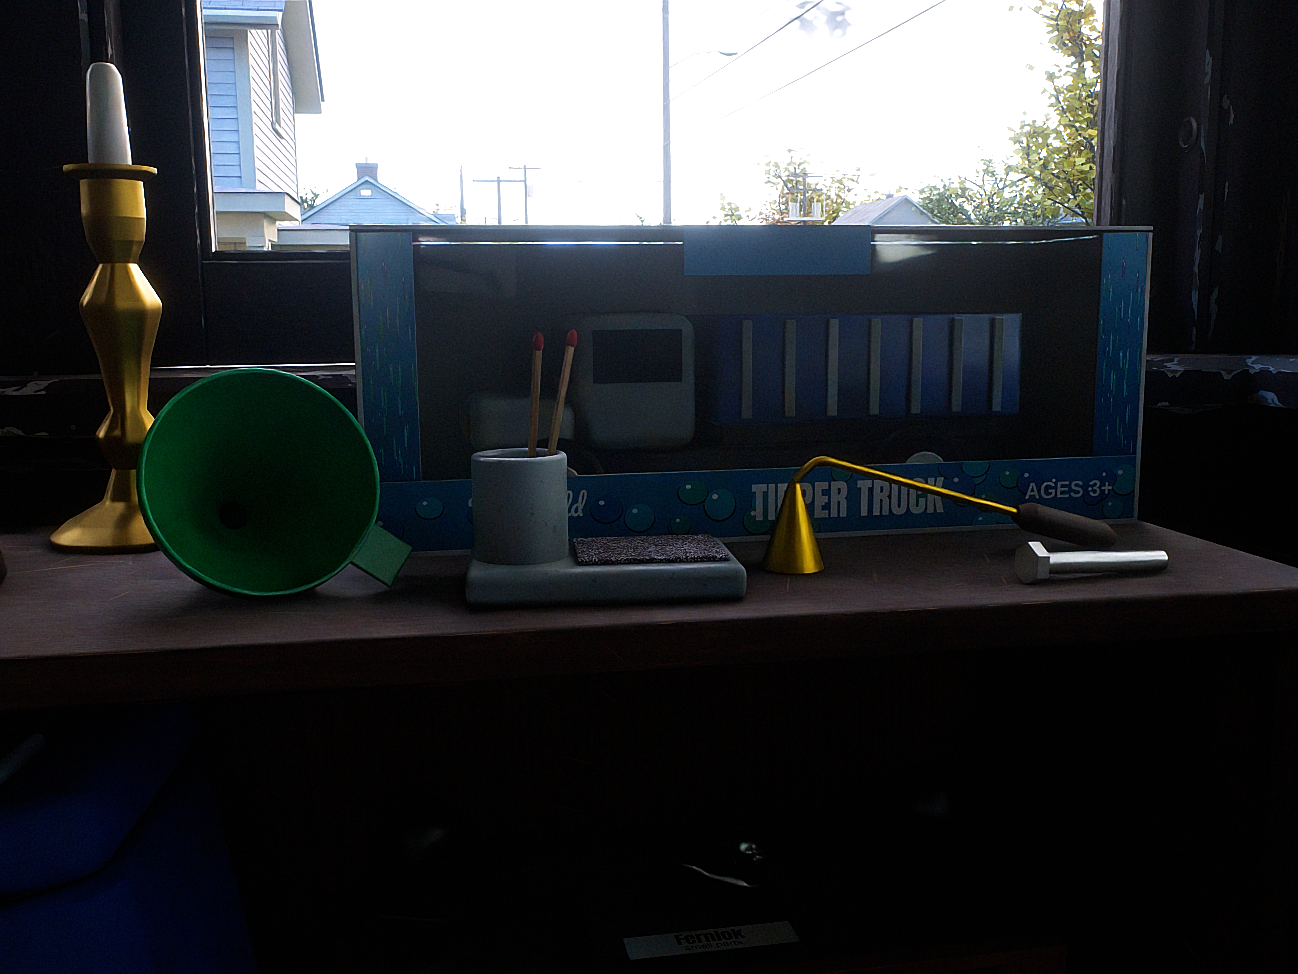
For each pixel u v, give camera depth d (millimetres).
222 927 660
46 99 766
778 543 591
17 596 560
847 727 847
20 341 785
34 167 771
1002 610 530
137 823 598
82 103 770
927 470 683
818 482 672
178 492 565
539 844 821
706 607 527
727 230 637
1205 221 916
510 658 496
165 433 548
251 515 611
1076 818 749
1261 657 576
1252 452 927
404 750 795
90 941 536
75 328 789
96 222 653
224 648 476
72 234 780
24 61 761
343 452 586
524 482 533
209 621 512
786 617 514
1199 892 630
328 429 585
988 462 689
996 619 530
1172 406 865
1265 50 900
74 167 643
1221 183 912
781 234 642
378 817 799
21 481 773
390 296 614
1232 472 927
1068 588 555
